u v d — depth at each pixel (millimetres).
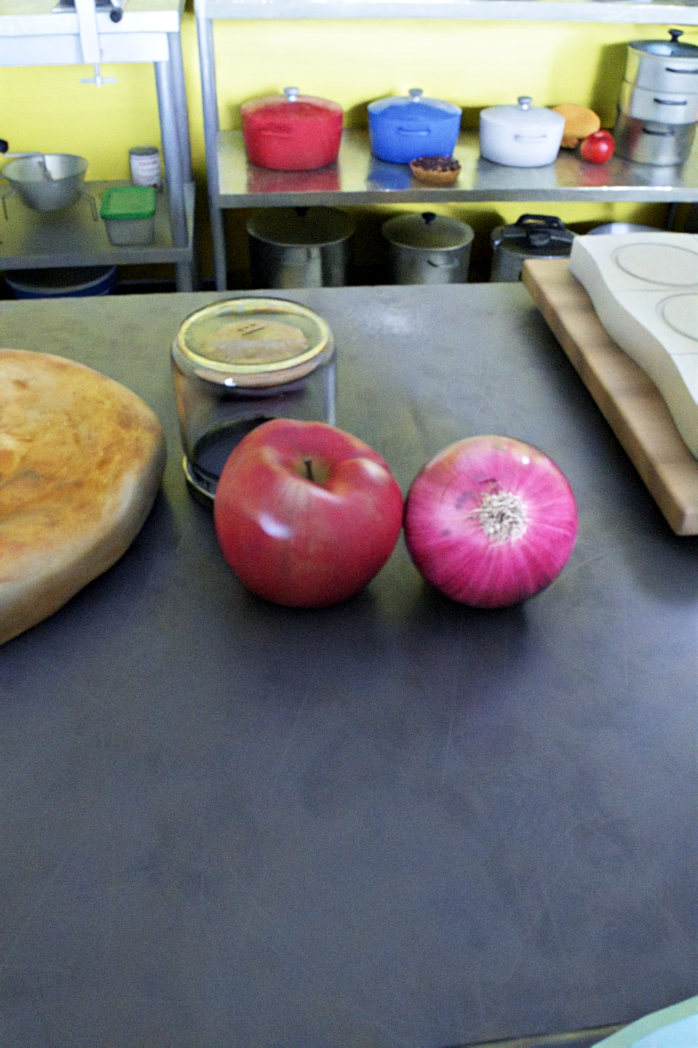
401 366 583
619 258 595
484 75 2231
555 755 352
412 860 316
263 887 307
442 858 317
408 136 1992
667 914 301
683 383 473
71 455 457
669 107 2007
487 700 372
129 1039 267
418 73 2211
